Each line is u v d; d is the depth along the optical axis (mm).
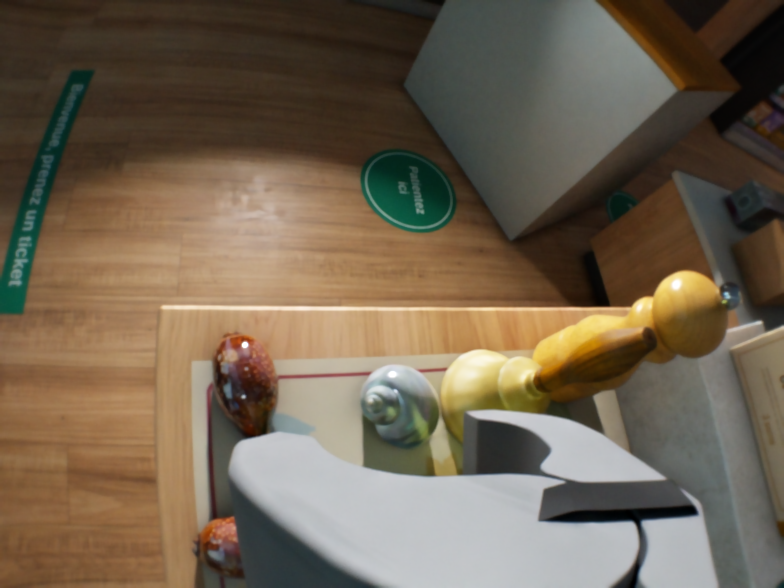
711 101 1081
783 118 2697
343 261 1232
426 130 1566
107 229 1020
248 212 1187
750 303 1047
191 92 1278
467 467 158
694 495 295
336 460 97
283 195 1247
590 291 1540
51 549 697
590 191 1403
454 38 1319
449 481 85
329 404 291
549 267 1509
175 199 1122
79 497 766
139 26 1316
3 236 896
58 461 776
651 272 1269
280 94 1398
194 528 230
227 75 1356
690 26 1865
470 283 1357
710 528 276
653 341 198
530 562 56
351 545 62
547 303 1440
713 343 228
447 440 310
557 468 87
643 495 68
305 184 1289
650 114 915
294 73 1461
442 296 1302
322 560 61
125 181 1087
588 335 308
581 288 1528
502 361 305
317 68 1510
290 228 1214
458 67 1362
